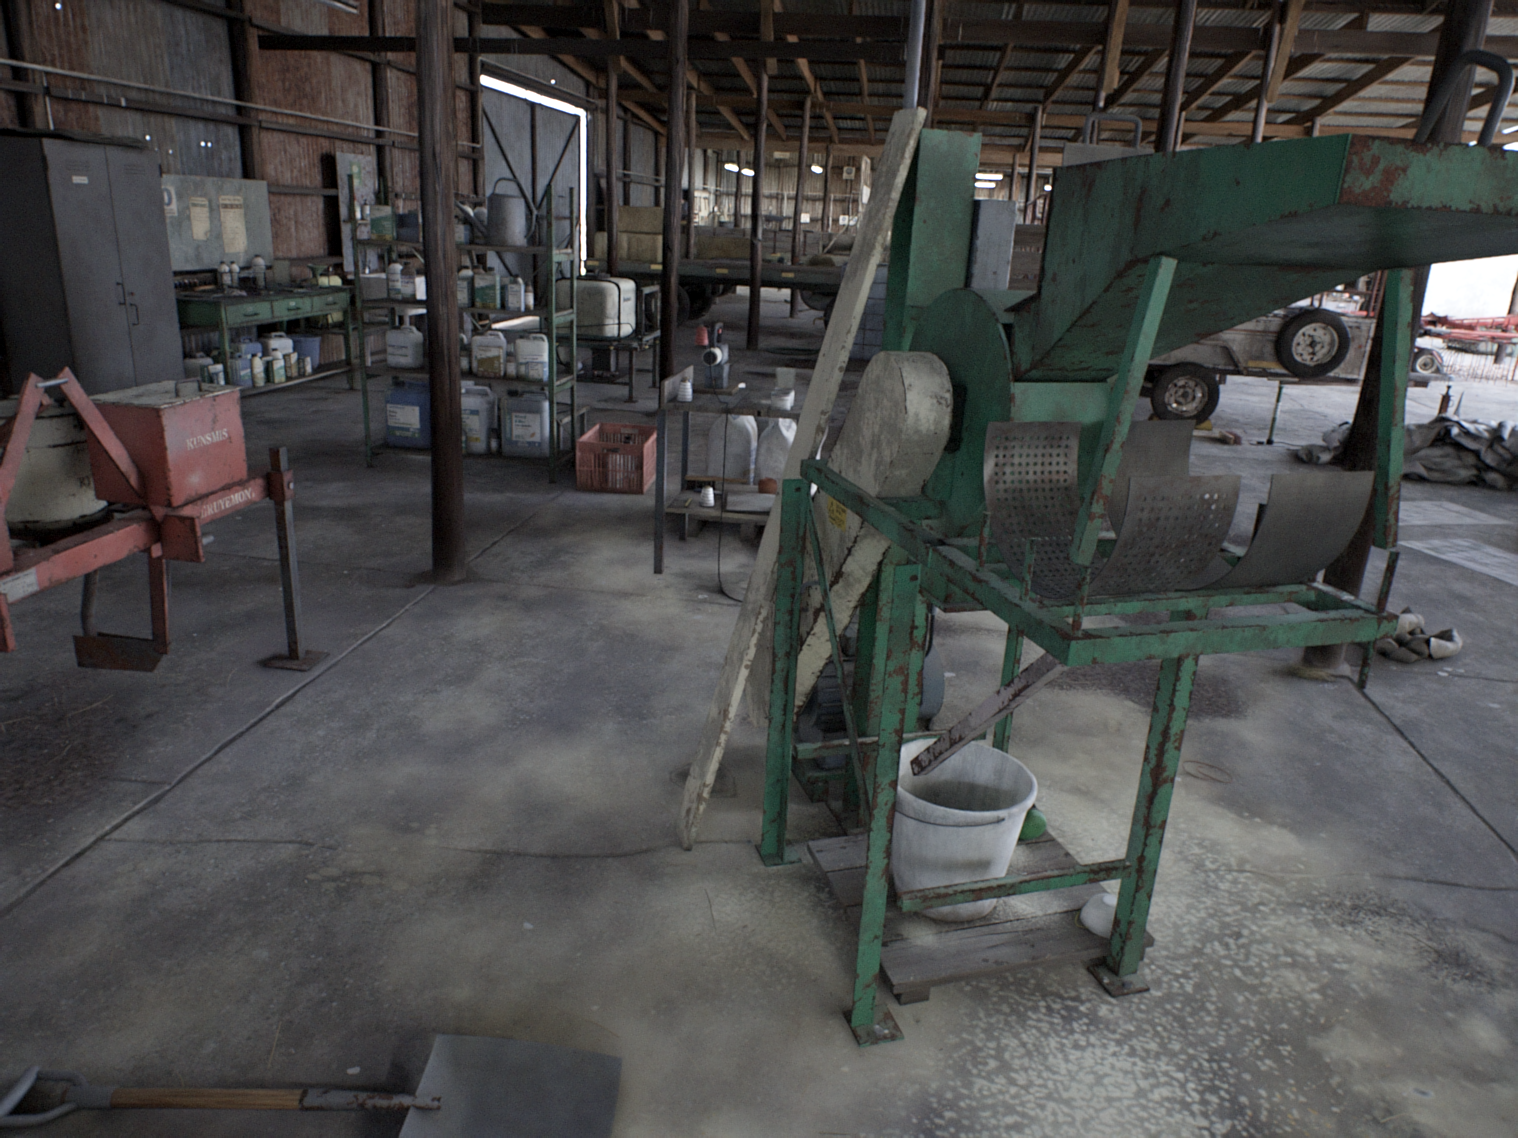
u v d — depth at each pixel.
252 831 2.763
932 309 2.217
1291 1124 2.020
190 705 3.414
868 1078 2.074
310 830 2.781
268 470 3.587
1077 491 1.878
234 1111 1.923
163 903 2.468
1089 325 1.677
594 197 17.934
